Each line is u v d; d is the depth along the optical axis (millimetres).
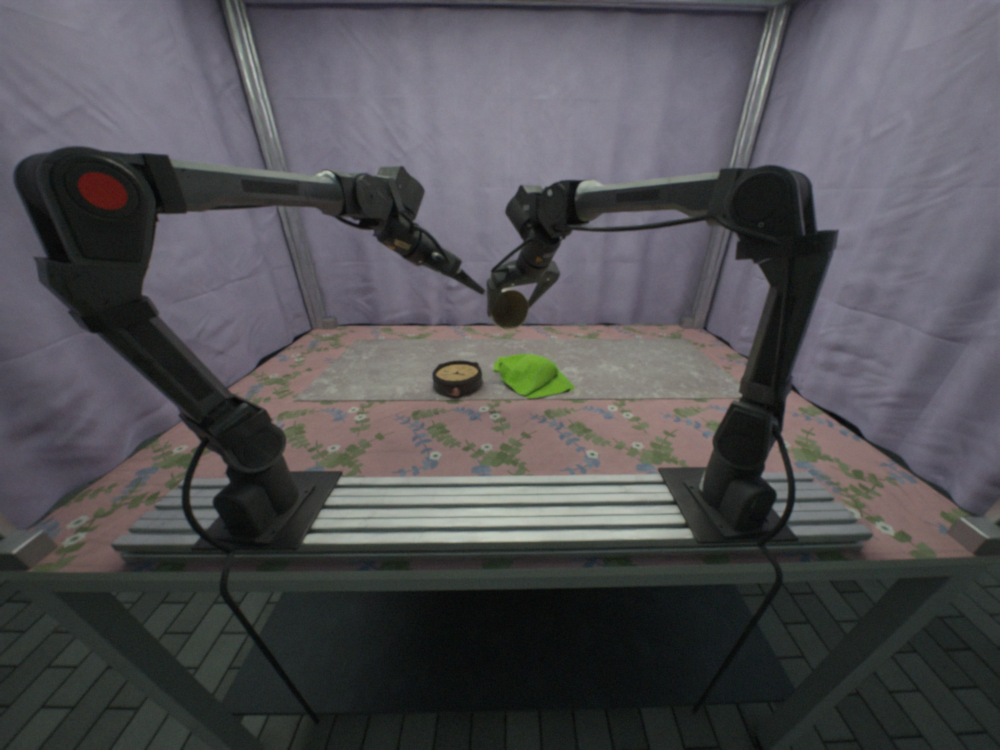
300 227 1113
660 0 854
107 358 614
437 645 934
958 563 475
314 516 472
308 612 1004
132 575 447
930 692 1012
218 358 850
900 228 642
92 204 256
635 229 427
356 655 910
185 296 764
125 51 639
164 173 298
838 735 933
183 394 348
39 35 518
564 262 1202
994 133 514
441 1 866
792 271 321
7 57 485
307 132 1019
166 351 328
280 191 385
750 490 425
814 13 816
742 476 440
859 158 713
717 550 465
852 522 481
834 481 596
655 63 957
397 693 841
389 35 917
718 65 961
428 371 955
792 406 811
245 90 921
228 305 886
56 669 1047
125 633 576
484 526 467
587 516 482
